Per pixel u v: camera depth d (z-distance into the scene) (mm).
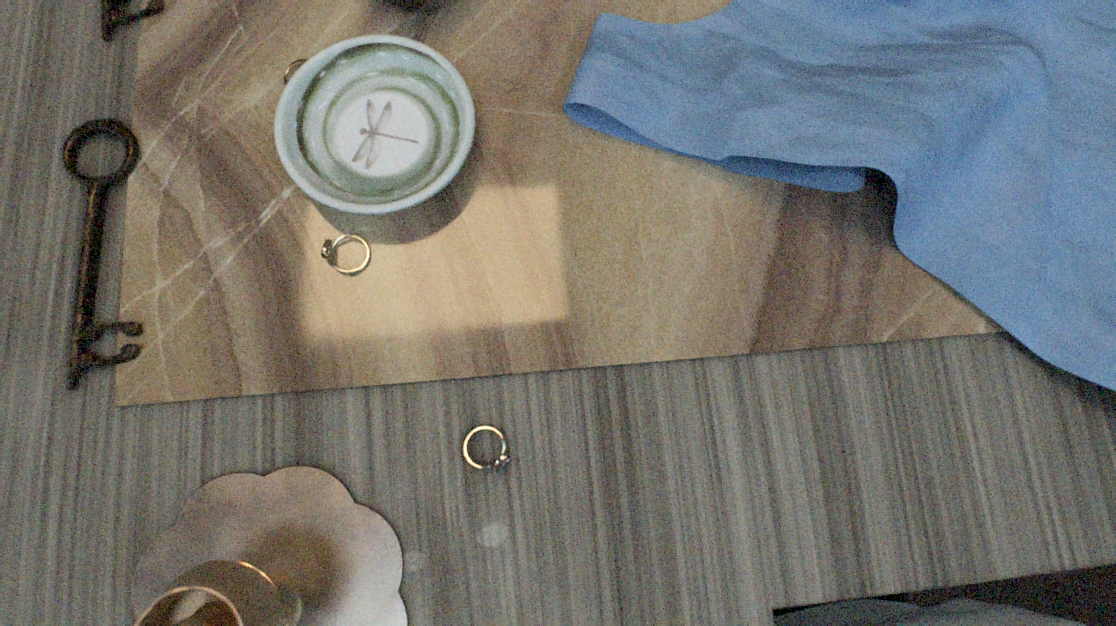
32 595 290
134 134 338
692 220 345
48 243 327
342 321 324
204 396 312
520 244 337
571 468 316
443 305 328
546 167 348
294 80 326
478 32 364
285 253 330
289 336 321
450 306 328
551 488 313
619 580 305
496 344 325
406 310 327
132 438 308
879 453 325
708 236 344
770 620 305
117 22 357
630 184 348
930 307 341
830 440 325
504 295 331
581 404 323
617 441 320
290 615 289
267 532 299
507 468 314
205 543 297
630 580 306
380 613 294
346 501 304
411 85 343
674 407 325
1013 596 1202
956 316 341
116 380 312
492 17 367
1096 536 321
